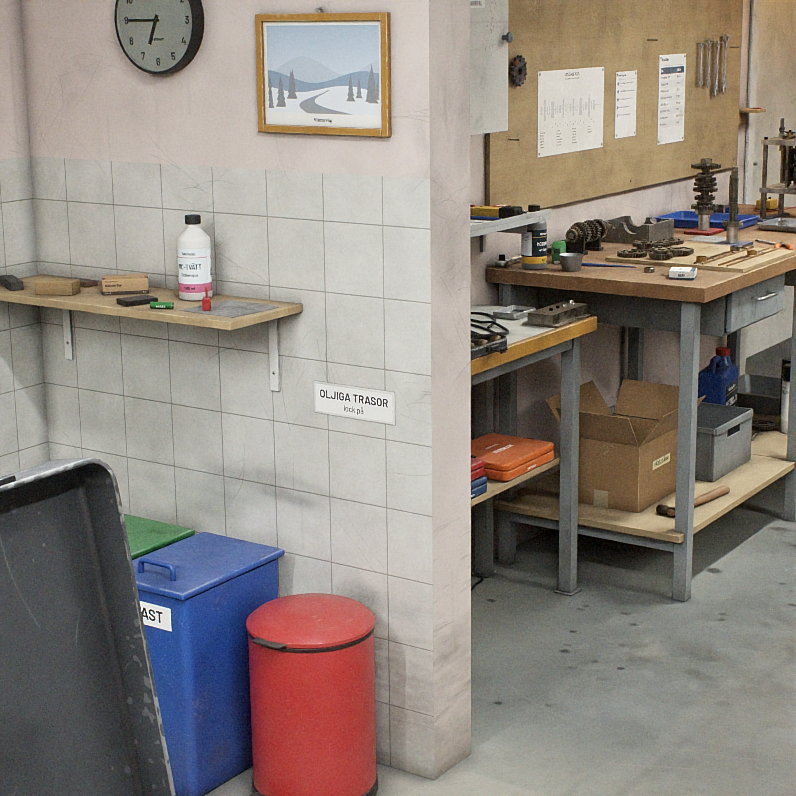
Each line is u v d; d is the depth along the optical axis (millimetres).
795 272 5000
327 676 3245
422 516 3342
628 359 5394
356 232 3290
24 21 3705
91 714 1366
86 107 3648
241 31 3353
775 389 5992
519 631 4294
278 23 3287
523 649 4173
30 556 1319
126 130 3593
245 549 3516
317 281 3373
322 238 3343
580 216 5051
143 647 1367
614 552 4907
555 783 3449
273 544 3595
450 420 3341
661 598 4520
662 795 3390
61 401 3893
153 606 3315
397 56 3148
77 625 1358
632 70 5189
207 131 3460
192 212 3532
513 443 4446
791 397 5092
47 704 1327
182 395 3661
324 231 3336
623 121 5177
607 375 5350
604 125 5074
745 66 5997
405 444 3329
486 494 4171
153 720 1379
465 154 3261
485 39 4236
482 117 4272
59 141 3719
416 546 3367
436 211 3197
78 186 3714
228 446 3612
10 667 1297
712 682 3954
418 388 3282
